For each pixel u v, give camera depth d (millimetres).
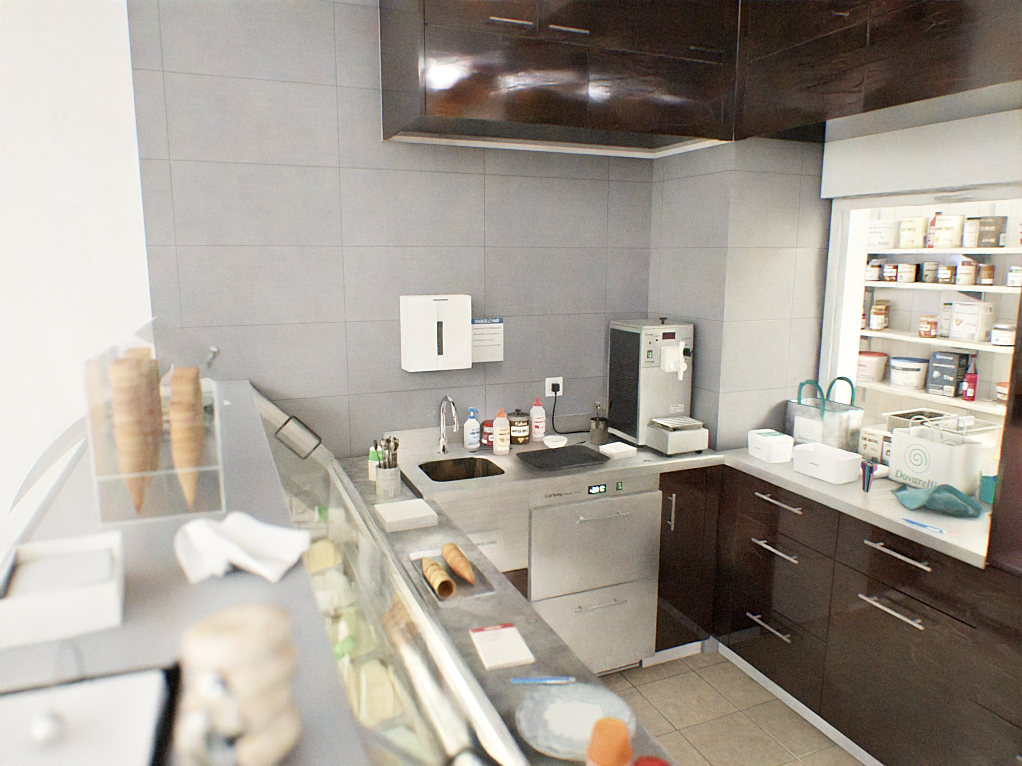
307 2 2578
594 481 2696
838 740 2560
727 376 2937
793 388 3092
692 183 3003
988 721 1948
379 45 2702
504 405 3166
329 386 2847
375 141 2757
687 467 2861
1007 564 1876
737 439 3015
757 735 2615
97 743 627
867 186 2743
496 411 3156
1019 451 1882
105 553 999
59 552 1016
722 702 2813
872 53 2148
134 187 2463
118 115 2407
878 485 2533
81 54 2336
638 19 2507
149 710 674
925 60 1990
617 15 2473
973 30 1858
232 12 2489
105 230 2450
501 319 3087
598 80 2486
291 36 2577
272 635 639
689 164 3013
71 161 2376
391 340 2915
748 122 2664
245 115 2562
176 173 2507
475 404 3110
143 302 2535
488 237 3005
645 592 2881
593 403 3346
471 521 2542
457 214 2935
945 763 2099
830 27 2284
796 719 2705
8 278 2361
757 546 2808
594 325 3278
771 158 2840
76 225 2413
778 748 2544
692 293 3056
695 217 3001
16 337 2399
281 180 2647
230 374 2692
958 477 2376
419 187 2854
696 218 2995
